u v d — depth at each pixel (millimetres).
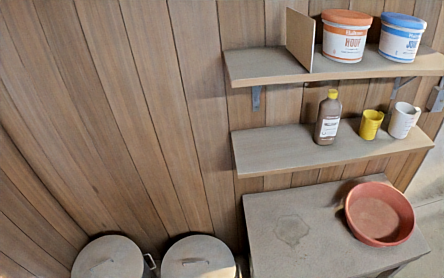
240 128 930
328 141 794
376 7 632
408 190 1807
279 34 702
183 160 1023
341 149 783
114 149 967
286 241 958
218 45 720
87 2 601
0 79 718
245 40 713
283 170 756
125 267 1064
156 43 705
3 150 846
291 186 1172
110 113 856
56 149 952
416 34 509
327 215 1022
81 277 1024
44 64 708
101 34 669
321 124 759
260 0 634
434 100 824
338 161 746
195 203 1219
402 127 747
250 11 655
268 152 817
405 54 554
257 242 974
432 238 1417
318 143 810
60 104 814
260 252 936
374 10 639
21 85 746
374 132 773
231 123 913
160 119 886
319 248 907
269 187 1167
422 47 678
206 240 1221
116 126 894
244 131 920
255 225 1040
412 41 524
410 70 536
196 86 808
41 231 1012
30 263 882
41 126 870
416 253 785
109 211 1249
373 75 549
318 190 1139
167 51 724
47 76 738
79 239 1327
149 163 1025
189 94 826
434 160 2004
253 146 849
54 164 1009
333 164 753
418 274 1251
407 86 822
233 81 555
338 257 860
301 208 1074
